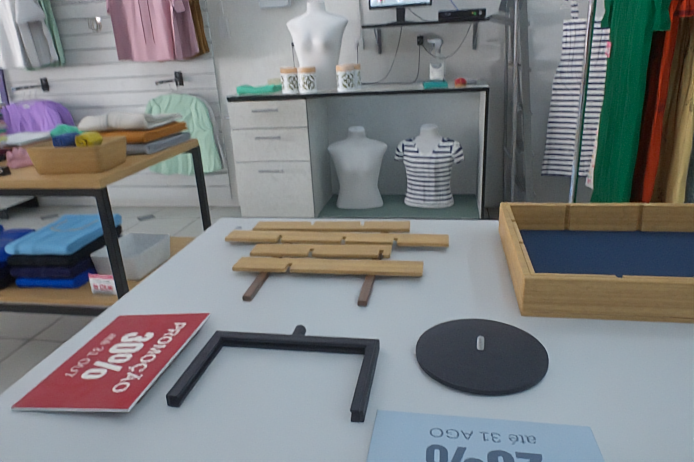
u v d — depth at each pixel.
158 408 0.405
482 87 2.782
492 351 0.440
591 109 2.775
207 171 3.698
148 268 2.027
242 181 3.226
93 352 0.478
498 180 3.483
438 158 3.153
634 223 0.683
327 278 0.613
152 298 0.587
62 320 2.343
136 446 0.367
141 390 0.409
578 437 0.347
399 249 0.686
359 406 0.378
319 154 3.326
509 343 0.450
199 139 3.624
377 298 0.559
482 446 0.342
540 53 3.171
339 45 3.072
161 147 2.033
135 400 0.398
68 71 3.751
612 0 1.894
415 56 3.307
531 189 2.976
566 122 2.860
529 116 2.842
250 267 0.625
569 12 3.068
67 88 3.798
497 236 0.712
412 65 3.329
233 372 0.445
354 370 0.438
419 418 0.374
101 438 0.376
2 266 1.938
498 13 3.137
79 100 3.814
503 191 3.451
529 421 0.370
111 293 1.865
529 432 0.354
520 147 3.048
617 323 0.486
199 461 0.350
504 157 3.372
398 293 0.567
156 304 0.572
